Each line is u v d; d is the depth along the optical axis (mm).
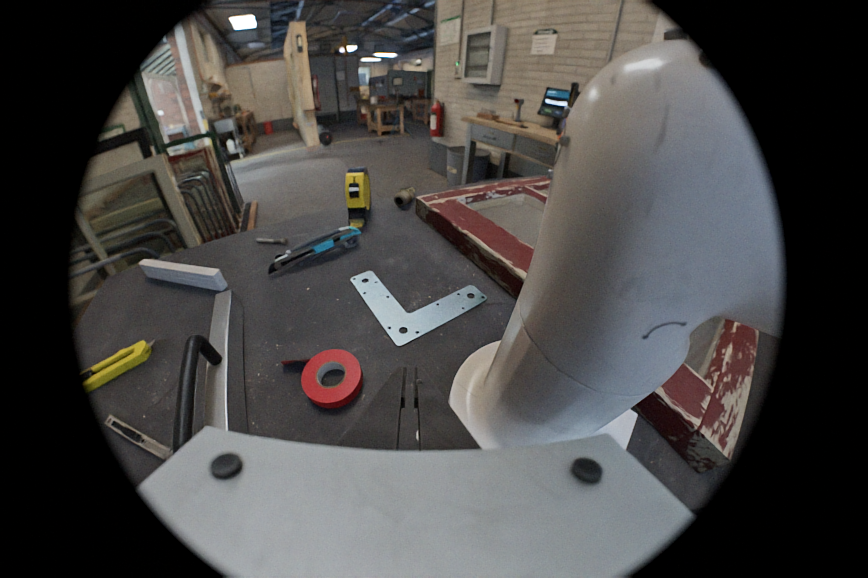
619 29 1085
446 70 2647
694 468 171
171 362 252
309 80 4414
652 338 60
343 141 5556
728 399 185
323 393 234
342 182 3237
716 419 171
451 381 266
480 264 415
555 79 1624
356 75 7852
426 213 520
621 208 52
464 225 442
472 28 2061
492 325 328
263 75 6442
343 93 8058
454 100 2738
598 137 53
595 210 58
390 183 3200
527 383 108
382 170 3649
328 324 320
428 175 3493
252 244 464
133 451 166
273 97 7022
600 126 52
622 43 1116
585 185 59
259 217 2462
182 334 287
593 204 58
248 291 360
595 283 64
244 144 5069
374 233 498
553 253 79
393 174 3499
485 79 2057
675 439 190
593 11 1150
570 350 81
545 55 1598
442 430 84
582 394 86
